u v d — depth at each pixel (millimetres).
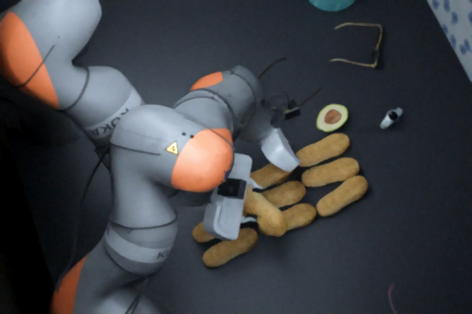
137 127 1280
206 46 2098
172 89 2057
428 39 2097
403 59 2078
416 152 1989
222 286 1879
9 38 1243
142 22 2125
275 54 2088
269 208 1667
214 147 1283
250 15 2128
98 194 1962
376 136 2005
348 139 1964
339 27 2113
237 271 1891
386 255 1900
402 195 1951
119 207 1338
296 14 2128
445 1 2031
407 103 2035
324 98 2042
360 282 1878
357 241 1912
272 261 1898
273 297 1869
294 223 1885
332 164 1931
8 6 2148
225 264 1897
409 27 2110
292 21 2121
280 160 1727
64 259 1907
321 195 1953
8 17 1264
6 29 1251
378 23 2115
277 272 1889
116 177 1324
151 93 2054
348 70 2069
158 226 1343
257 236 1884
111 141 1317
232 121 1495
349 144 1966
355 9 2131
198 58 2086
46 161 1993
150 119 1279
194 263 1899
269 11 2132
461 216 1930
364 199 1948
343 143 1948
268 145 1749
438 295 1865
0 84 1656
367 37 2101
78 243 1920
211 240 1918
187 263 1899
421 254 1900
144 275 1386
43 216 1944
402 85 2052
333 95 2045
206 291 1876
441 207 1939
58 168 1986
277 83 2059
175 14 2132
